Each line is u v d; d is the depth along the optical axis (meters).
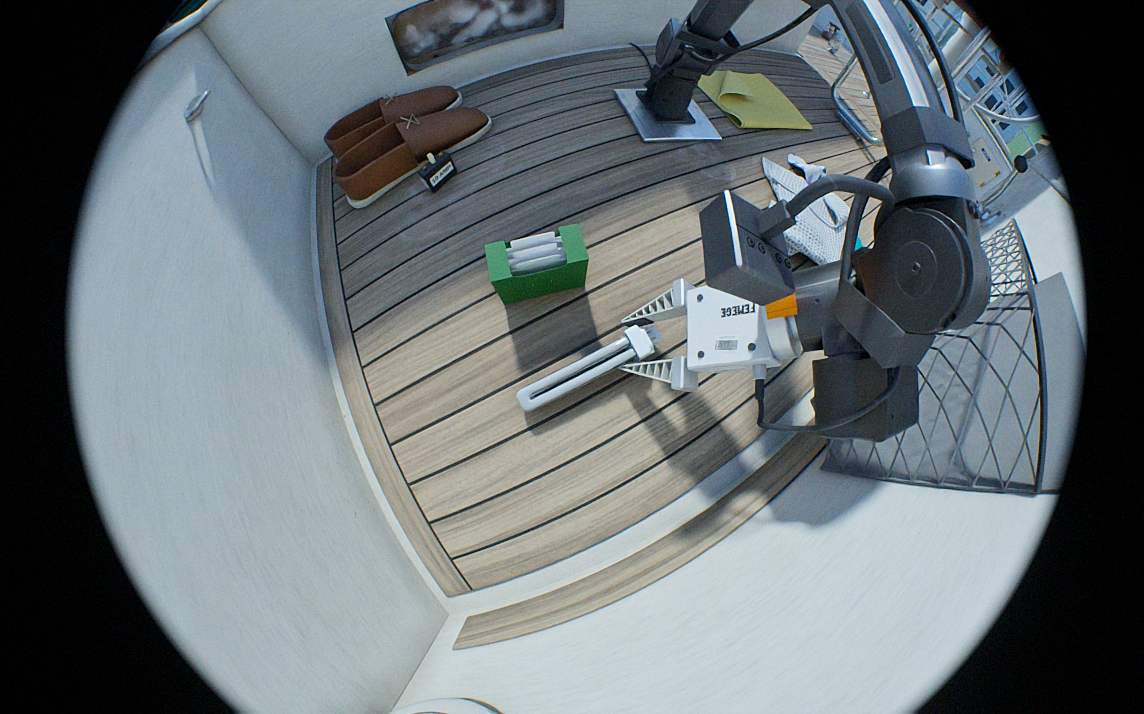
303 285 0.319
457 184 0.383
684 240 0.371
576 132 0.413
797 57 0.609
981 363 0.098
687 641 0.119
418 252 0.357
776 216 0.104
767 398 0.326
